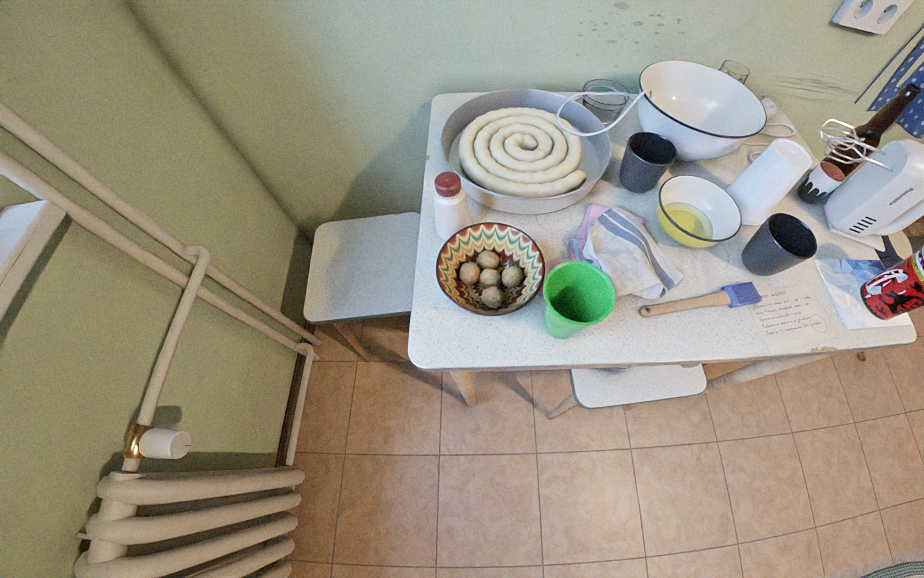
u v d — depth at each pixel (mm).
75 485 435
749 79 671
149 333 600
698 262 497
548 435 1070
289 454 903
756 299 453
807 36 563
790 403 1078
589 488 992
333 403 1133
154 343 611
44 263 415
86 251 480
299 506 983
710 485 976
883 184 410
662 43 620
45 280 416
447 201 453
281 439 1026
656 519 941
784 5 519
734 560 870
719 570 861
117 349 532
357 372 1183
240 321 872
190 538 574
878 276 401
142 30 545
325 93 725
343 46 632
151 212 605
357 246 892
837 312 450
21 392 377
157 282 621
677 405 1098
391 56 656
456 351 441
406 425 1096
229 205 831
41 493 385
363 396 1143
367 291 827
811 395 1086
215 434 759
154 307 613
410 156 904
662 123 524
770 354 425
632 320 455
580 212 547
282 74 676
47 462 400
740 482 972
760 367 729
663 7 557
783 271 486
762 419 1060
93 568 363
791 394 1093
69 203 412
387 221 929
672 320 453
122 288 546
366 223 928
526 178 535
